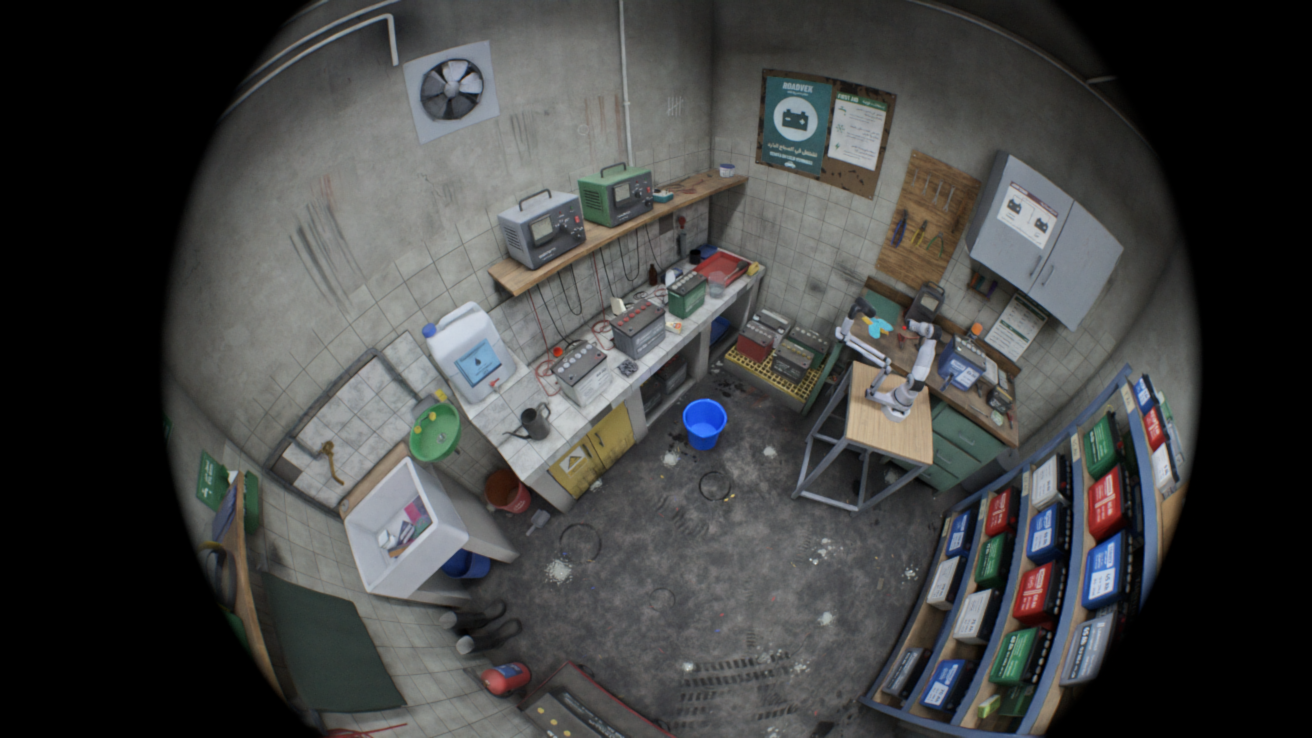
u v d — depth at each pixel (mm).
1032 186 633
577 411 1517
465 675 802
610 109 1248
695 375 2434
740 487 1922
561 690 911
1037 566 584
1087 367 828
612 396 1578
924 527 1594
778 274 2343
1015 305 1145
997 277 1177
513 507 1642
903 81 920
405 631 732
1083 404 847
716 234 2493
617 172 1308
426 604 1068
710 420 2190
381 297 868
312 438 709
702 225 2402
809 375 2311
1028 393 1284
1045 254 736
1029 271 848
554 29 762
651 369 1725
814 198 1765
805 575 1517
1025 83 418
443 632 983
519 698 931
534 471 1306
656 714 980
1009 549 816
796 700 988
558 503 1663
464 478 1643
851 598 1377
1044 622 346
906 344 1532
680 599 1466
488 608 1277
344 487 896
